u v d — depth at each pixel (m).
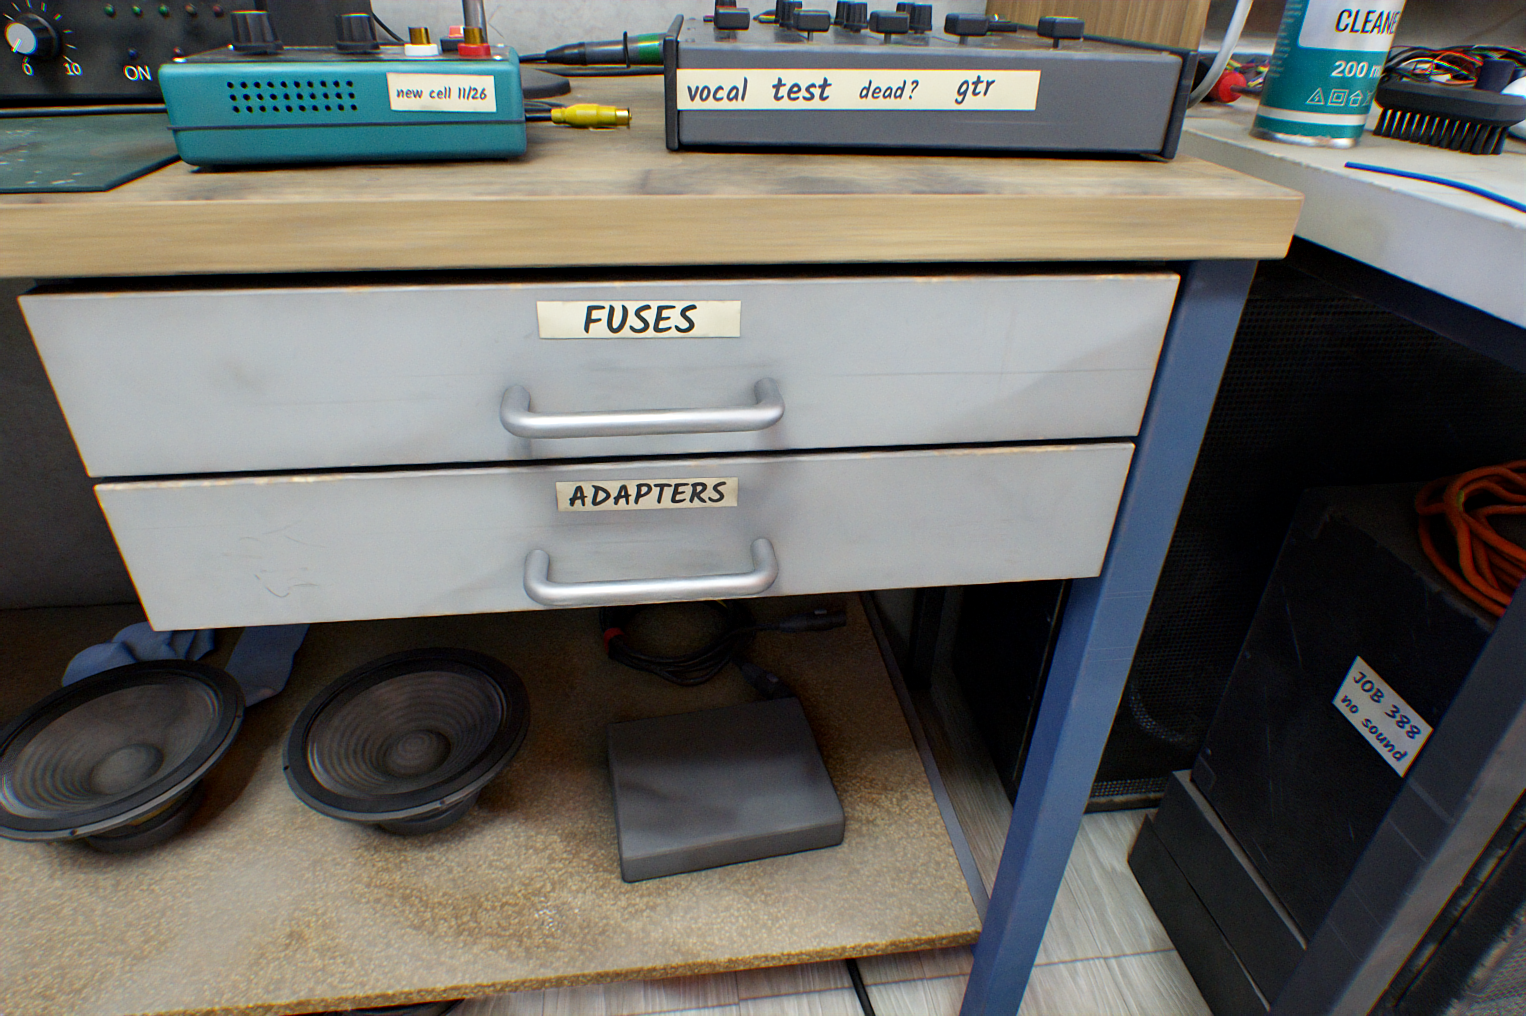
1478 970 0.569
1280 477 0.839
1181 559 0.878
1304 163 0.450
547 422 0.354
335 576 0.418
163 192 0.329
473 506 0.408
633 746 0.837
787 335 0.385
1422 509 0.640
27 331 0.902
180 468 0.380
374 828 0.796
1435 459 0.879
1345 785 0.676
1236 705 0.801
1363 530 0.651
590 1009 0.857
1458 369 0.827
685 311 0.373
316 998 0.661
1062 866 0.628
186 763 0.732
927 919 0.731
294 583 0.417
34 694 0.929
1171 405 0.439
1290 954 0.745
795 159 0.412
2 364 0.916
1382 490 0.704
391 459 0.391
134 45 0.510
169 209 0.323
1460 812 0.392
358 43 0.374
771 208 0.352
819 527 0.439
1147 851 0.964
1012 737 1.059
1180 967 0.905
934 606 1.186
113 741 0.790
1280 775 0.748
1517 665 0.362
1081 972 0.900
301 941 0.700
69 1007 0.647
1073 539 0.463
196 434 0.373
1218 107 0.658
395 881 0.750
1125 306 0.398
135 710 0.806
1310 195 0.446
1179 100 0.414
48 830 0.666
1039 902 0.648
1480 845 0.408
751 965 0.706
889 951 0.721
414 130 0.367
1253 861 0.804
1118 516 0.477
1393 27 0.469
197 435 0.374
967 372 0.405
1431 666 0.596
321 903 0.730
